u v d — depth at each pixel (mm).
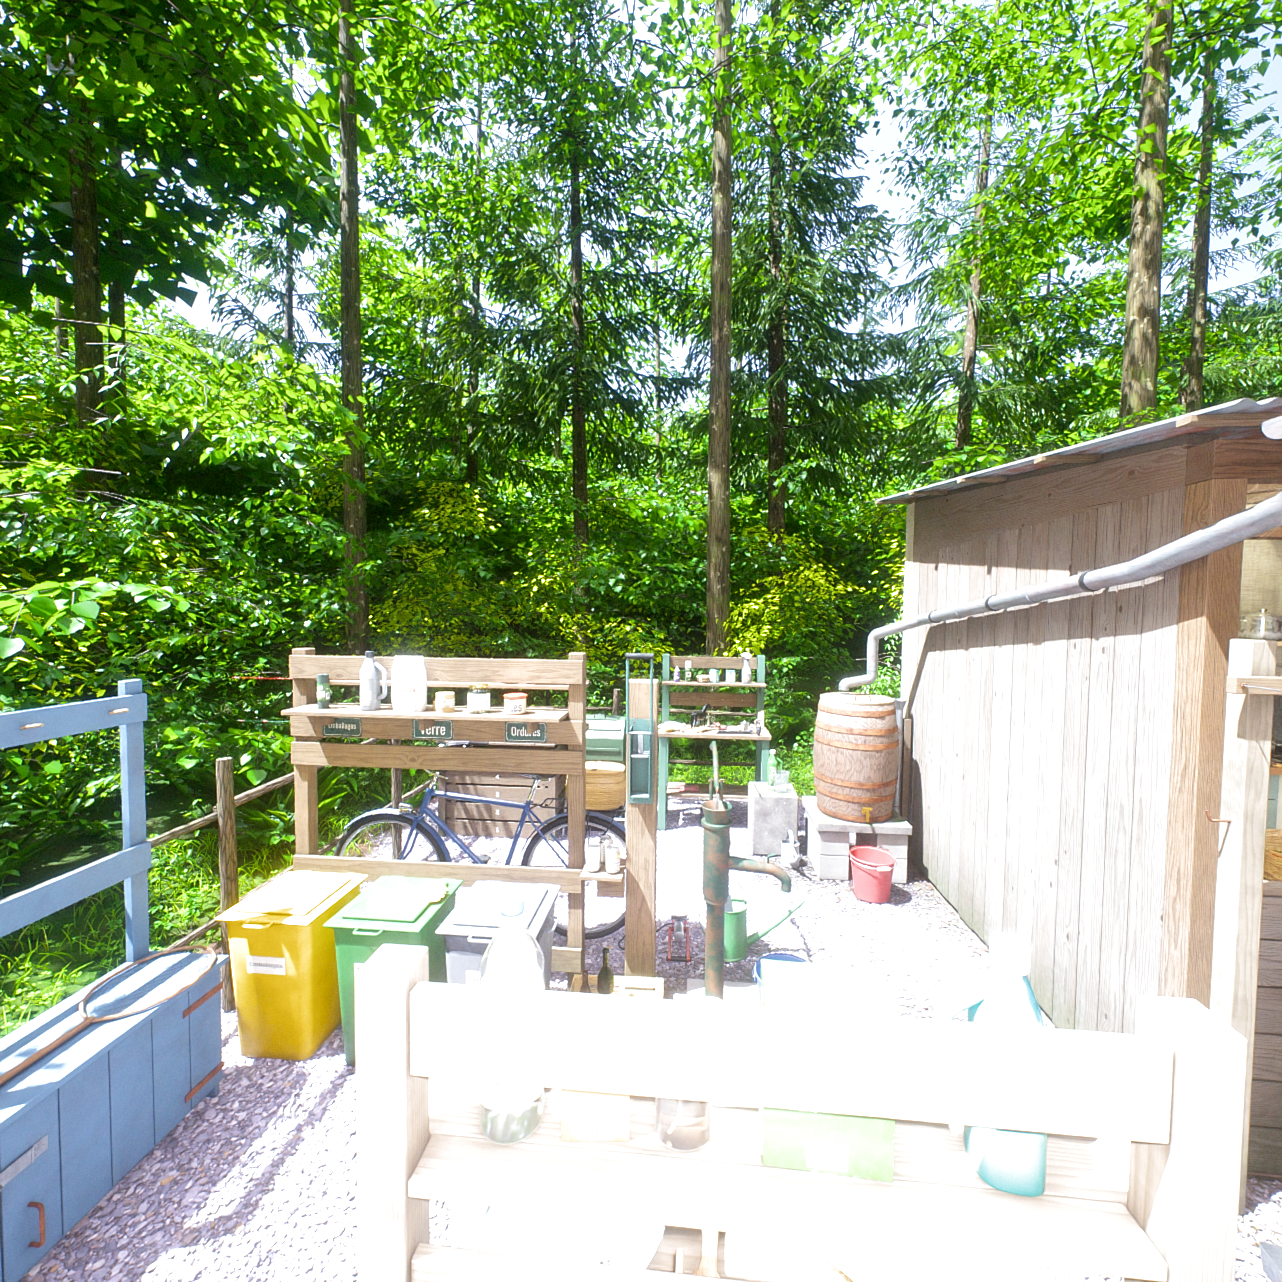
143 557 5422
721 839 2337
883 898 3477
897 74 7858
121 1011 1778
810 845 4071
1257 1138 1812
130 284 10935
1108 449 2175
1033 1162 623
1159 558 1817
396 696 2514
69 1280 1513
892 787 3781
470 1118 717
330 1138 1911
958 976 2802
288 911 2214
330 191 11476
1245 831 1649
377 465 18461
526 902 2295
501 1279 637
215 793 4379
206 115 9200
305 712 2509
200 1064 1974
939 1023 592
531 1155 669
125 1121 1716
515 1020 622
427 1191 635
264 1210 1694
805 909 3433
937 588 3704
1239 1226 1671
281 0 5992
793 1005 648
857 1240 592
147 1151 1787
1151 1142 566
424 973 675
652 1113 726
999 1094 577
